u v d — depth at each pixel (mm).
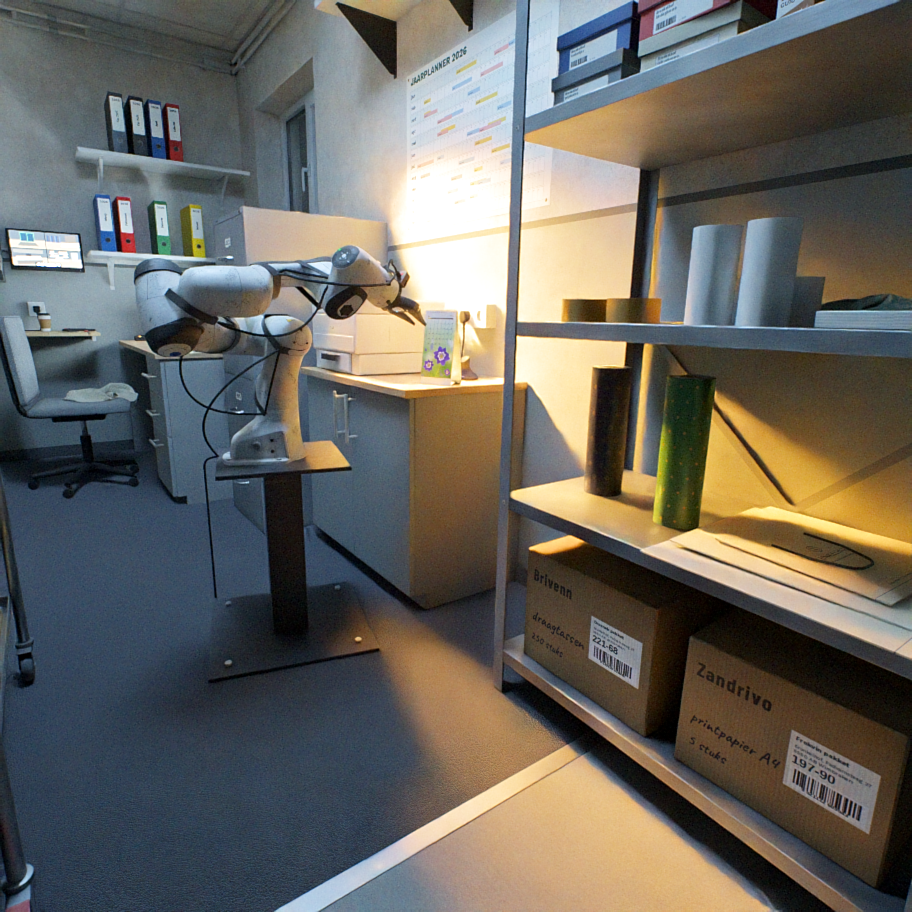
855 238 1120
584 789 1176
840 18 714
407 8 2199
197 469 2858
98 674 1524
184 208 3779
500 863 1015
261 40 3401
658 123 1095
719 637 1036
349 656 1616
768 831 946
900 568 954
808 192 1177
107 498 2950
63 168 3508
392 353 2062
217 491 2937
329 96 2849
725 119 1068
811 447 1231
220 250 2515
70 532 2493
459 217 2120
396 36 2311
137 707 1400
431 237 2283
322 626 1751
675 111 1031
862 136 1092
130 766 1218
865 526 1166
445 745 1291
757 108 1010
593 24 1065
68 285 3635
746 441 1345
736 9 867
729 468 1387
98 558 2236
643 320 1112
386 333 2026
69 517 2672
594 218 1624
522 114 1169
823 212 1159
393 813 1113
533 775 1208
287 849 1035
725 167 1308
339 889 963
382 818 1102
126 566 2170
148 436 3959
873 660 771
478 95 1955
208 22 3493
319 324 2197
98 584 2024
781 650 998
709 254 957
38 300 3564
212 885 968
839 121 1070
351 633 1715
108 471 3151
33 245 3439
